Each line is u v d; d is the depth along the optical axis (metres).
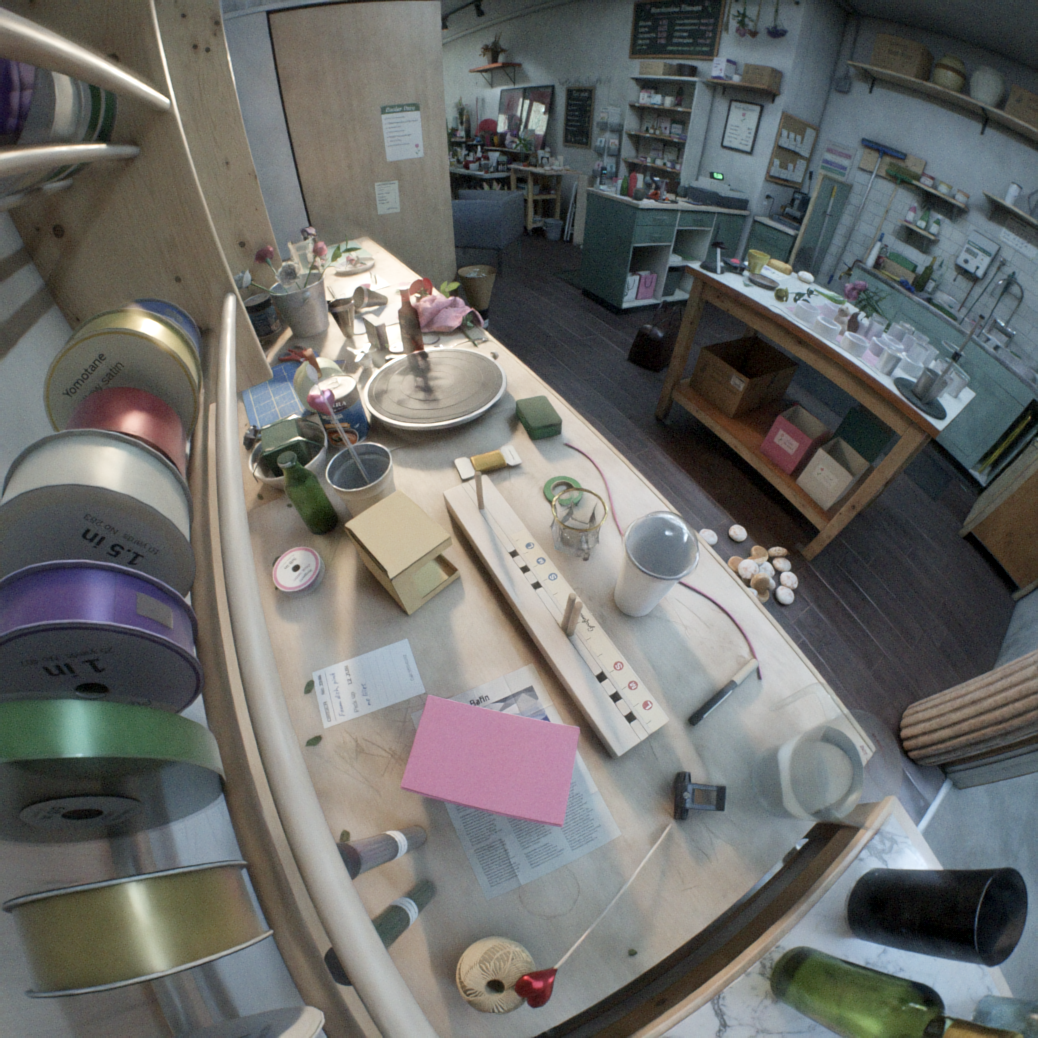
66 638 0.087
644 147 2.982
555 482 0.683
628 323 2.929
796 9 1.137
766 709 0.478
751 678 0.503
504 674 0.506
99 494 0.115
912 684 1.337
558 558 0.607
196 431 0.244
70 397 0.169
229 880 0.088
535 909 0.352
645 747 0.456
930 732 1.069
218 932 0.070
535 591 0.542
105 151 0.123
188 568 0.166
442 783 0.352
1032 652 0.748
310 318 0.969
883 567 1.683
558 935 0.335
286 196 1.475
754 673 0.507
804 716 0.469
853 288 1.324
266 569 0.582
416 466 0.710
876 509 1.906
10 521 0.093
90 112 0.098
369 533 0.500
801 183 2.455
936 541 1.793
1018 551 1.484
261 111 1.092
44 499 0.100
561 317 2.936
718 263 1.442
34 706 0.059
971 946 0.147
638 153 3.080
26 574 0.086
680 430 2.175
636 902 0.354
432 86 1.357
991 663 1.357
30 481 0.099
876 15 0.932
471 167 4.130
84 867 0.111
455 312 1.020
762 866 0.367
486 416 0.792
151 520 0.137
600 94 2.941
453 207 2.923
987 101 0.784
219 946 0.067
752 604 0.567
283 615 0.540
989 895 0.193
